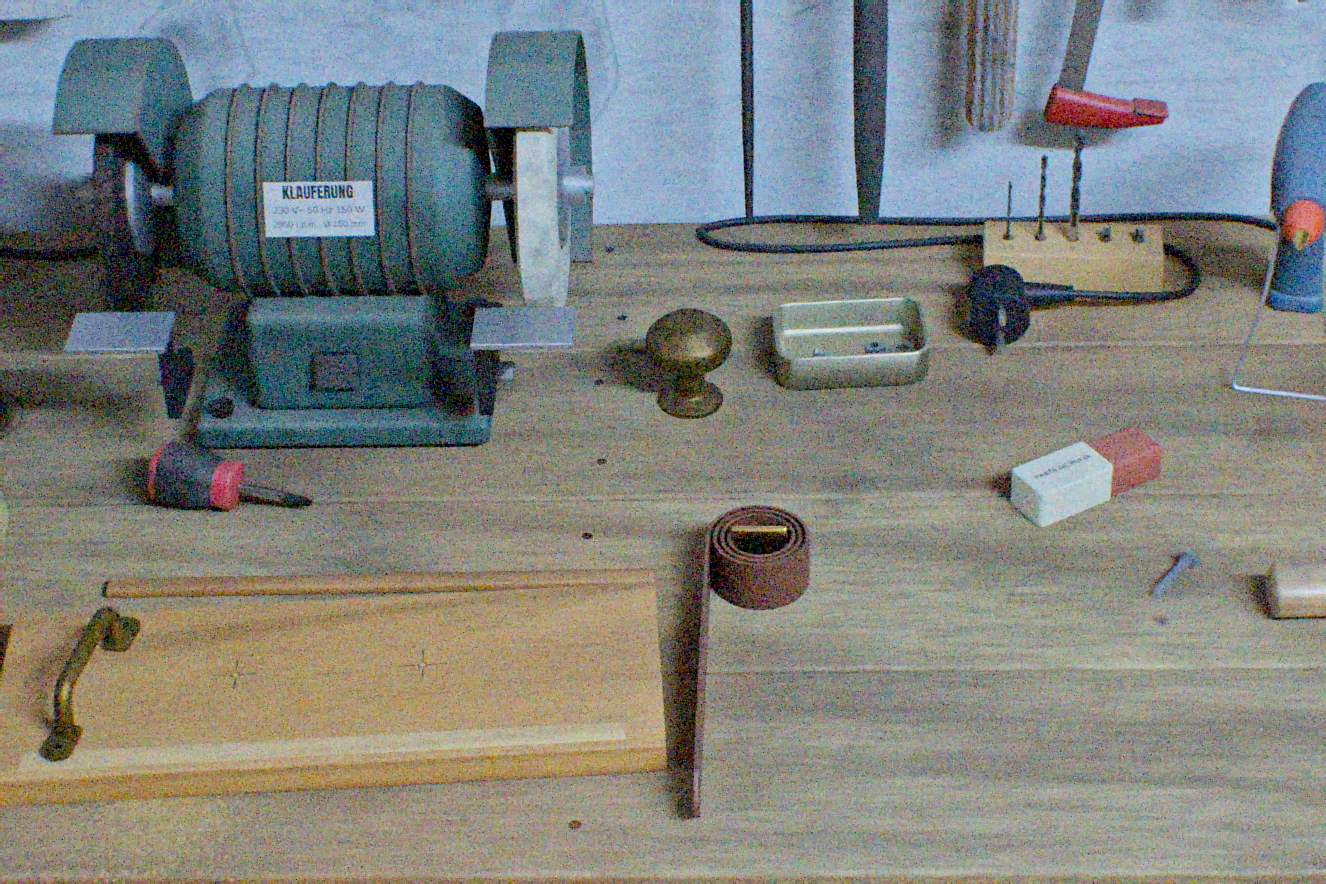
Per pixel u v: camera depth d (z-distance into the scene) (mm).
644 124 1805
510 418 1647
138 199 1576
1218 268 1754
